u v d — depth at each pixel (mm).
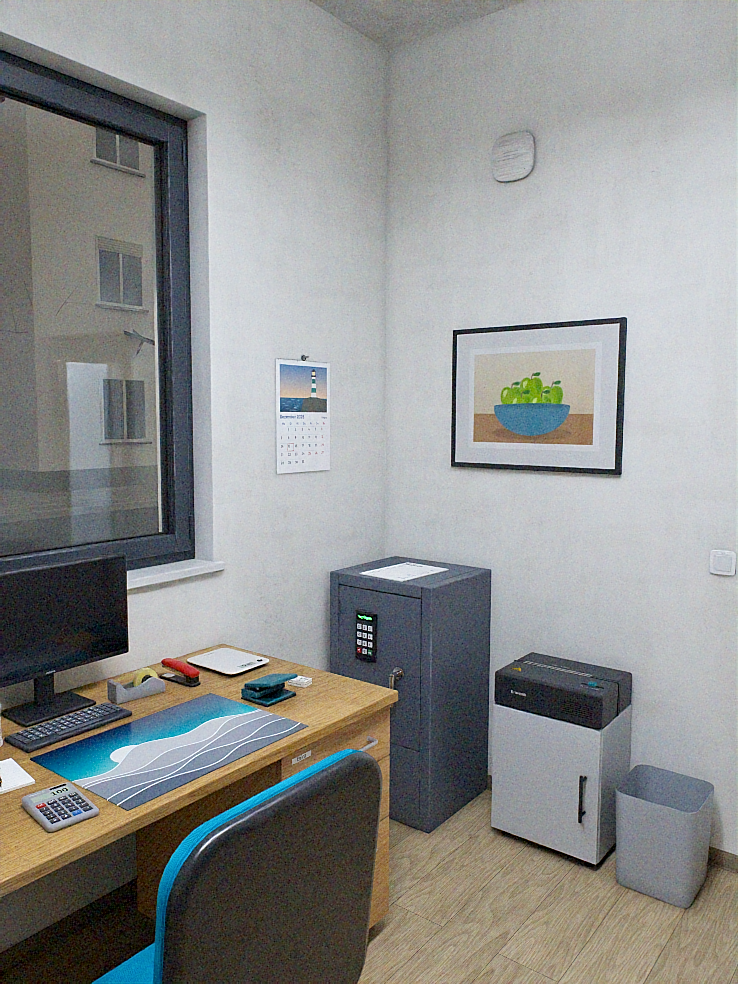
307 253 2900
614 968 2139
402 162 3204
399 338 3278
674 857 2395
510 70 2881
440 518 3218
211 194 2522
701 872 2487
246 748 1822
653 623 2706
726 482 2526
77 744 1840
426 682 2777
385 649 2883
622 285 2686
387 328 3312
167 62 2356
